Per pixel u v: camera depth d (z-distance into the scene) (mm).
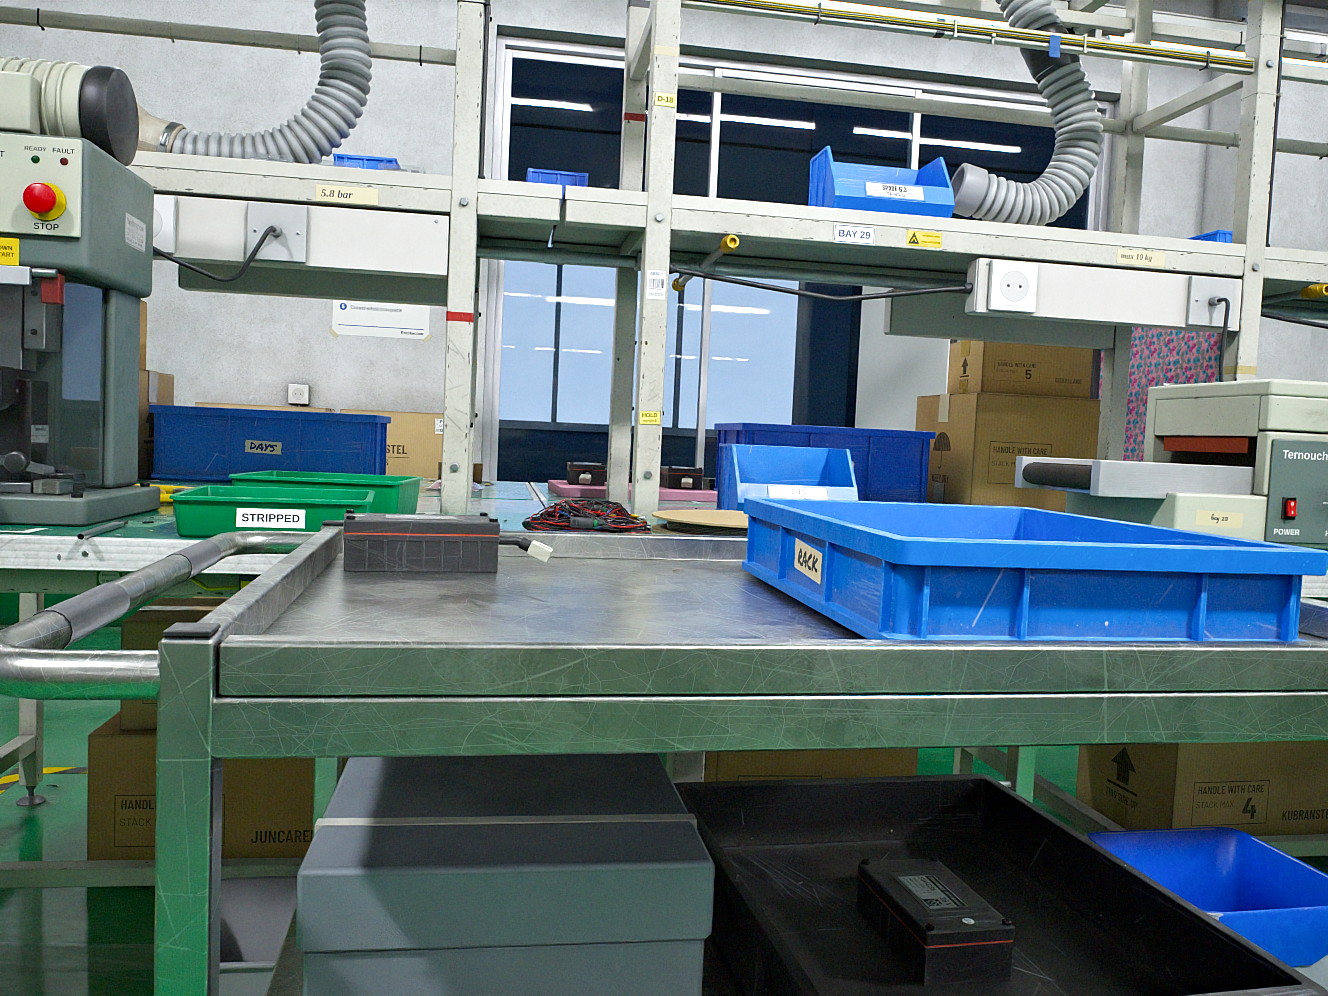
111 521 1218
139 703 2034
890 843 1092
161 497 1481
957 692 547
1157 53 1725
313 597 754
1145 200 5112
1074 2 2332
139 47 4330
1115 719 564
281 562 744
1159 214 5129
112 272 1232
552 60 4771
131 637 2023
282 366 4508
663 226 1602
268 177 1507
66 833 2244
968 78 4958
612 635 662
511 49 4739
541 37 4691
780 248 1913
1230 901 1638
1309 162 4947
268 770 2054
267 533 1007
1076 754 3198
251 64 4406
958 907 843
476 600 774
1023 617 637
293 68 4435
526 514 1602
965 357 2378
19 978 1659
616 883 648
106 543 1047
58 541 1040
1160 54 1728
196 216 1492
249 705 474
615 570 983
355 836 670
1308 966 1370
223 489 1266
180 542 1059
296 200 1517
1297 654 585
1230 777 2415
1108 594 653
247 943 1443
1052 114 1918
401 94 4513
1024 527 1035
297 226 1507
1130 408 4622
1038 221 1910
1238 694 580
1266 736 584
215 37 1831
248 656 474
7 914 1869
